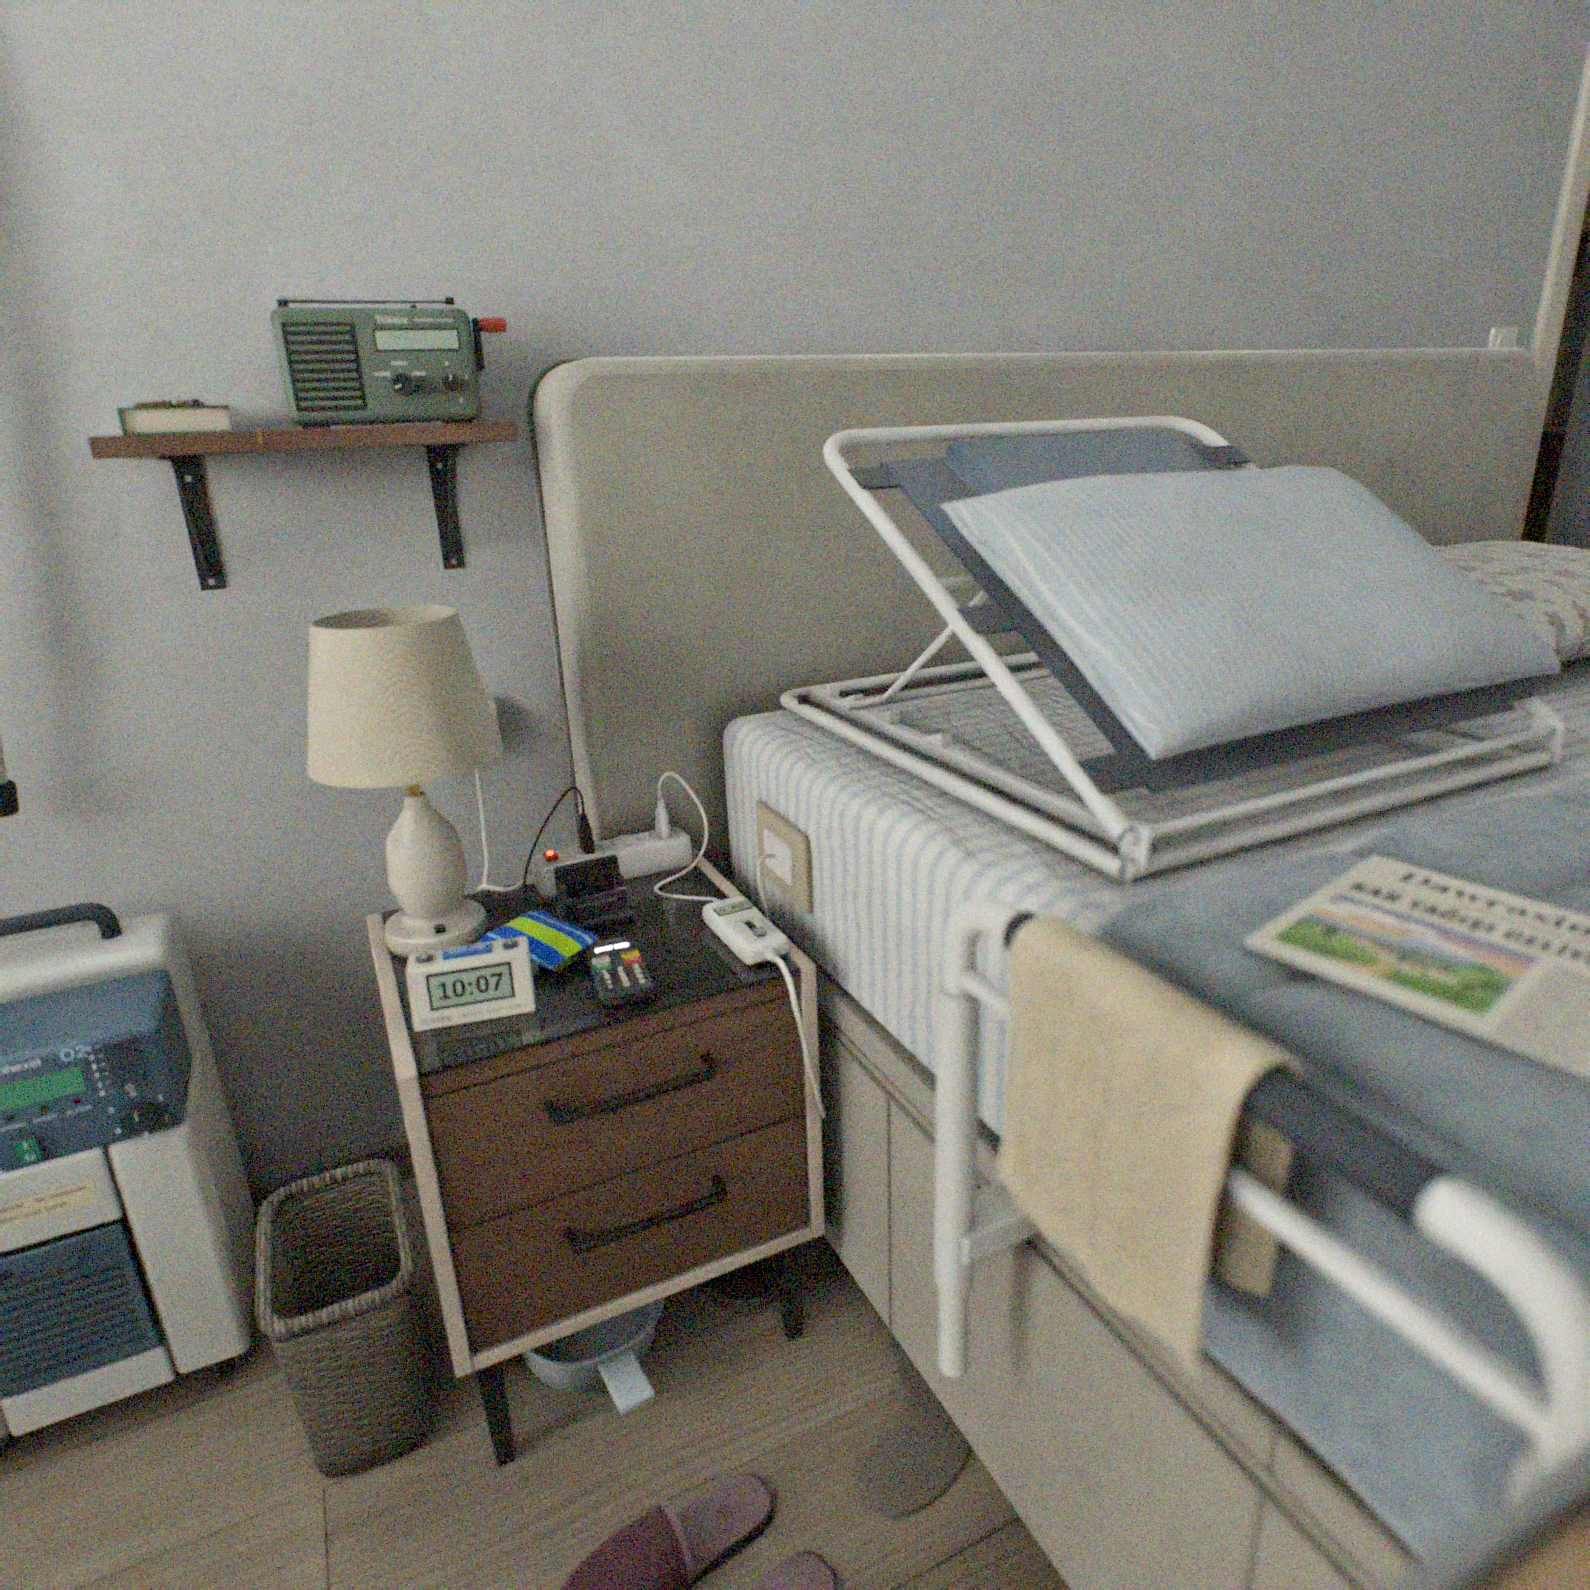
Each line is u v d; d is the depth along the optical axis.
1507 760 1.036
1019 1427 0.966
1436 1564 0.268
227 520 1.282
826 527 1.428
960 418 1.470
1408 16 1.847
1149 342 1.806
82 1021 1.119
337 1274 1.322
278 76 1.179
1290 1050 0.619
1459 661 0.955
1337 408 1.783
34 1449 1.220
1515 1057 0.588
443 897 1.187
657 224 1.400
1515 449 2.023
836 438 1.181
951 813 1.023
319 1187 1.281
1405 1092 0.565
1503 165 2.053
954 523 1.024
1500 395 1.958
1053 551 0.932
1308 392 1.744
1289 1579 0.673
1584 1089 0.558
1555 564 1.496
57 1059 1.075
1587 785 0.972
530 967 1.077
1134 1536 0.826
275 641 1.344
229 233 1.201
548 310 1.372
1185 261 1.790
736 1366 1.291
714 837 1.492
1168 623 0.875
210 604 1.300
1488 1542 0.273
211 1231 1.196
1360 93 1.850
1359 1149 0.464
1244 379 1.675
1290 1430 0.663
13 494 1.183
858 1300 1.380
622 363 1.254
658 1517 1.052
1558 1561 0.274
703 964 1.146
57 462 1.192
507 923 1.210
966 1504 1.116
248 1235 1.390
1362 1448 0.580
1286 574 0.942
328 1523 1.123
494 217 1.314
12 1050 1.070
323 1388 1.112
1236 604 0.896
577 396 1.236
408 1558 1.084
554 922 1.194
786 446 1.369
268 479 1.289
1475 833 0.867
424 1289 1.427
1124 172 1.688
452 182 1.283
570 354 1.400
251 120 1.180
